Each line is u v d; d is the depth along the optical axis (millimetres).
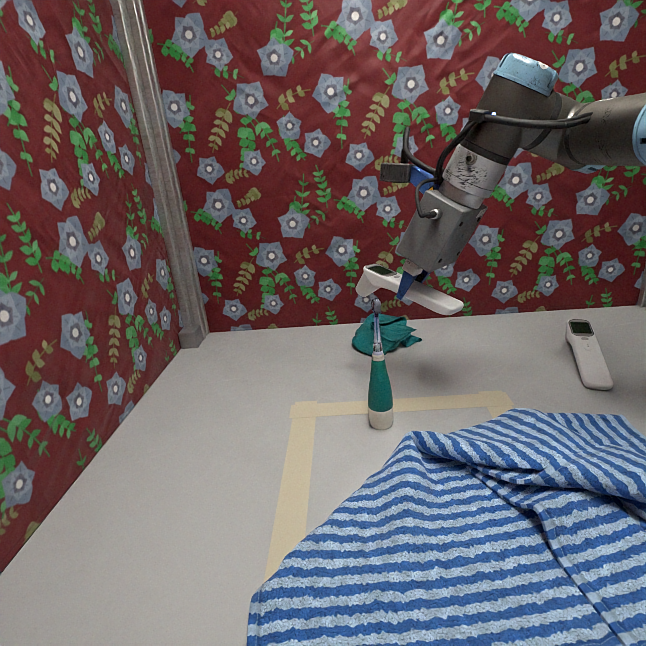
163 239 831
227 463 535
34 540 447
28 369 466
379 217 841
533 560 373
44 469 480
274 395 677
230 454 551
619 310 872
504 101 440
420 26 719
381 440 551
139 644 341
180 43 741
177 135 798
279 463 527
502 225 838
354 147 794
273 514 452
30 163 489
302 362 776
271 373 747
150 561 411
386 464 479
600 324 818
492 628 325
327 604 353
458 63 737
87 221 590
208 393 701
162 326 802
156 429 617
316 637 330
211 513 461
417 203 473
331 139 791
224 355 832
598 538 380
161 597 376
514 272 873
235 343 882
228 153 806
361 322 927
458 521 414
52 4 546
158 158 785
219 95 770
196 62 751
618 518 397
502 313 907
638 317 833
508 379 662
